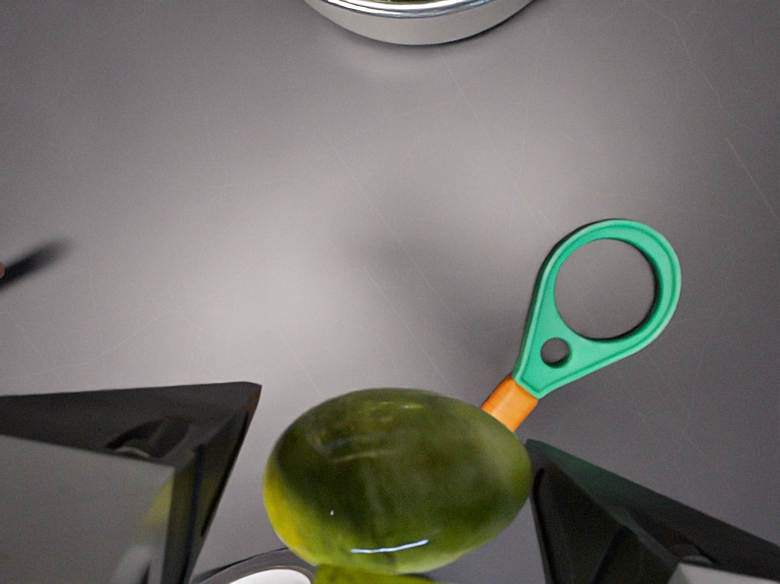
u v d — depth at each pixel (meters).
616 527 0.091
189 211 0.279
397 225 0.273
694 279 0.266
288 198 0.275
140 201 0.281
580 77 0.257
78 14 0.270
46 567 0.053
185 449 0.079
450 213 0.270
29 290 0.291
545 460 0.125
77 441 0.074
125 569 0.058
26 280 0.291
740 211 0.260
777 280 0.263
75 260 0.287
